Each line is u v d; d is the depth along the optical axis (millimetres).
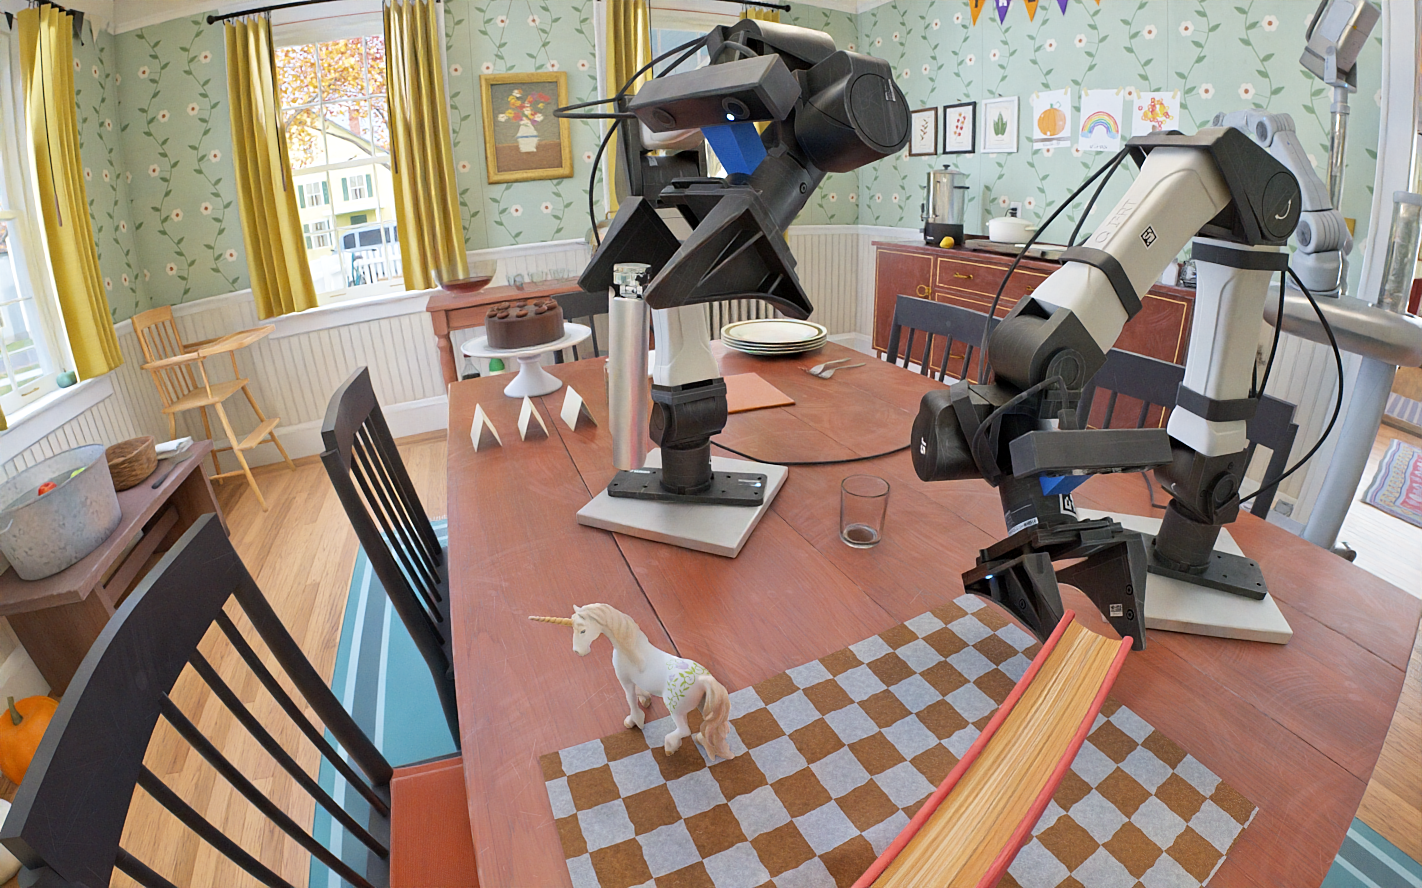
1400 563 1376
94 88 1557
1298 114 1271
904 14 2848
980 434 385
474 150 2670
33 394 1381
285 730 1163
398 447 2882
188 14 1774
